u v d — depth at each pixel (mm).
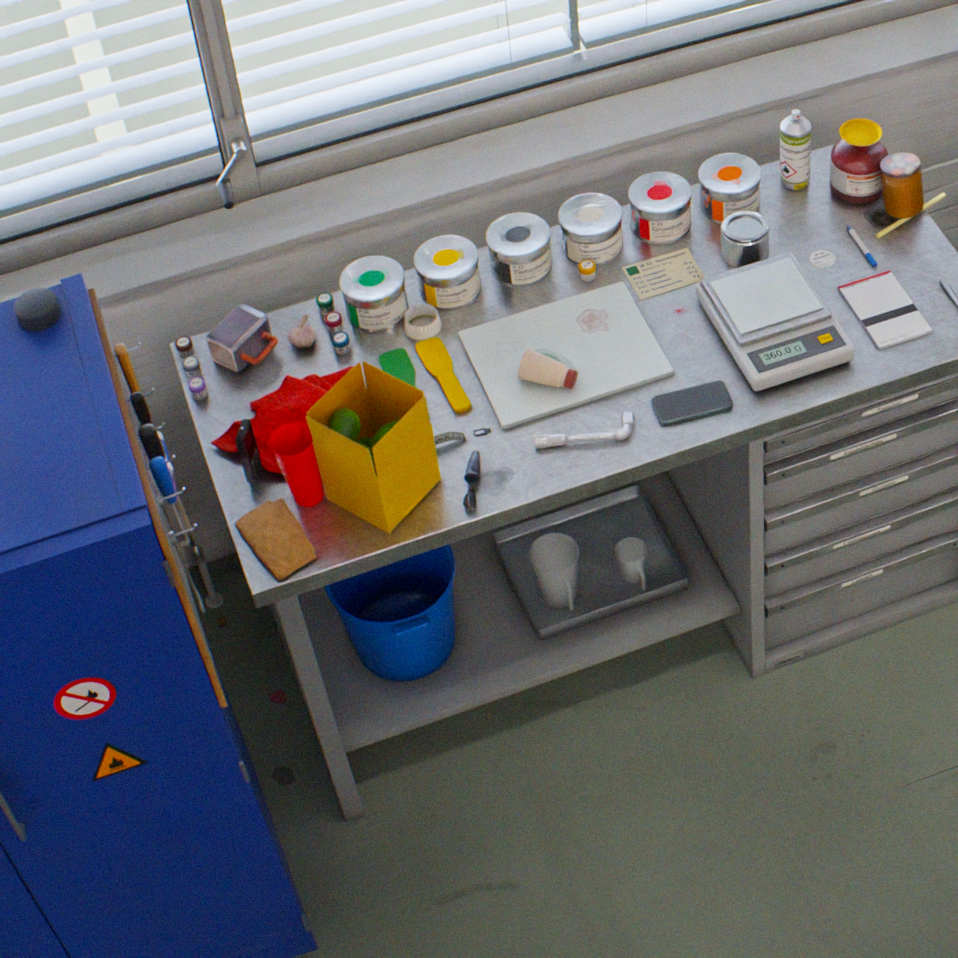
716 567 4474
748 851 4207
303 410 3746
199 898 3582
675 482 4608
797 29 4576
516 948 4004
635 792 4291
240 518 3593
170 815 3373
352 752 4306
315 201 4123
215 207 4114
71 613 2925
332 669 4209
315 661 3767
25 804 3167
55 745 3106
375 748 4318
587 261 4095
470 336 3958
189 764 3304
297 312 3993
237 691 4392
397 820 4195
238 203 4138
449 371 3889
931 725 4462
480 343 3947
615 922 4065
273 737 4315
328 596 4034
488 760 4320
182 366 3870
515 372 3898
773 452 4036
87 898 3420
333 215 4096
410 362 3905
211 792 3385
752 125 4476
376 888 4075
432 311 3995
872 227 4266
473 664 4246
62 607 2907
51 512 2879
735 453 4047
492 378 3883
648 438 3816
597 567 4450
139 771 3253
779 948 4049
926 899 4152
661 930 4060
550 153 4268
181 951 3673
